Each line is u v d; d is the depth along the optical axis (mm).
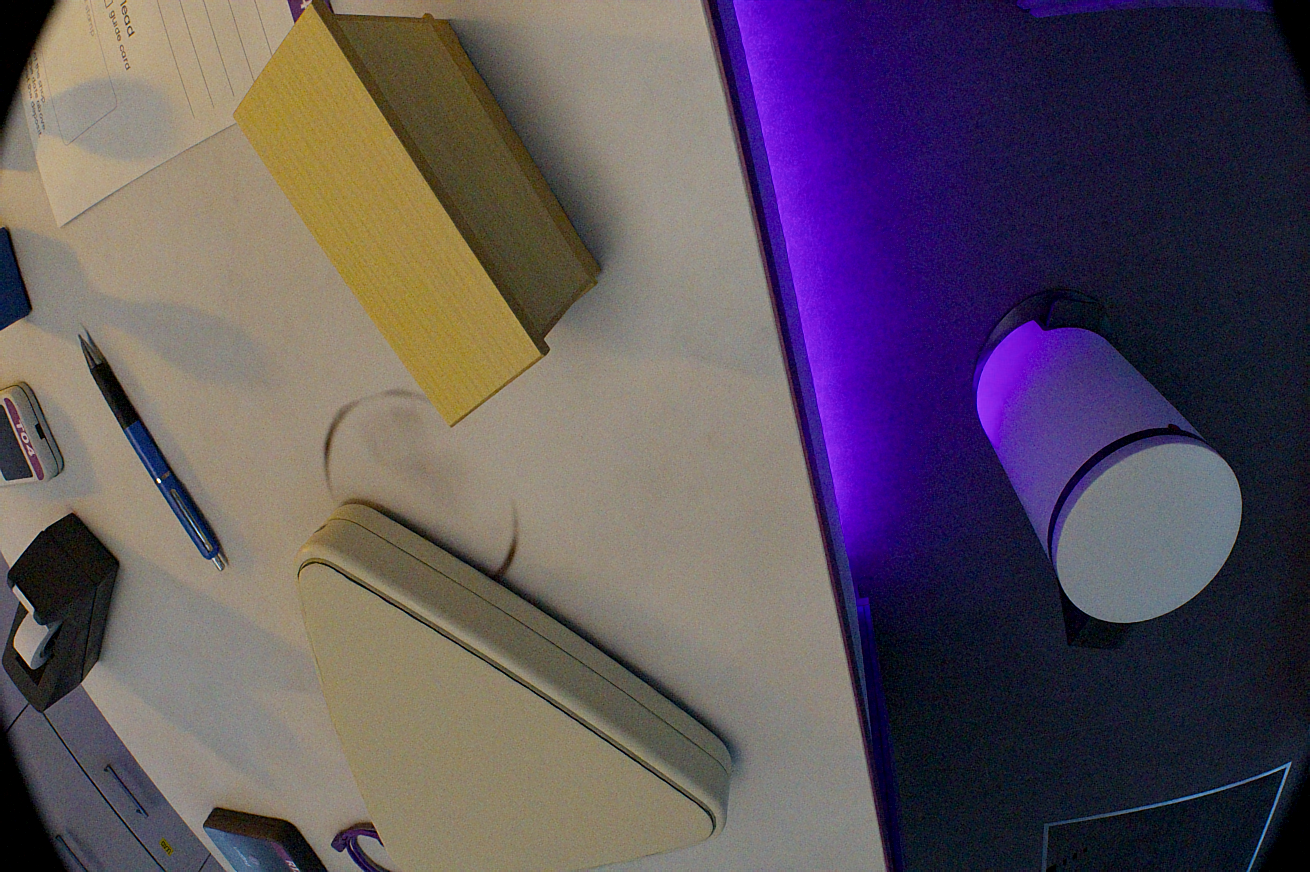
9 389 324
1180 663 1335
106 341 305
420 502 307
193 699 433
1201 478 717
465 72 209
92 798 1211
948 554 1326
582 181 229
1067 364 932
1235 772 1446
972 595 1357
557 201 232
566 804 320
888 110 1005
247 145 246
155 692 443
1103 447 770
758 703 322
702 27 201
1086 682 1402
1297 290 970
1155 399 809
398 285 176
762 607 296
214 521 344
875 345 1170
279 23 222
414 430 289
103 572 369
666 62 208
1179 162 941
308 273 265
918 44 956
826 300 1152
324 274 264
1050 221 1024
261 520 335
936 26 940
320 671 314
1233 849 1572
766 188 799
